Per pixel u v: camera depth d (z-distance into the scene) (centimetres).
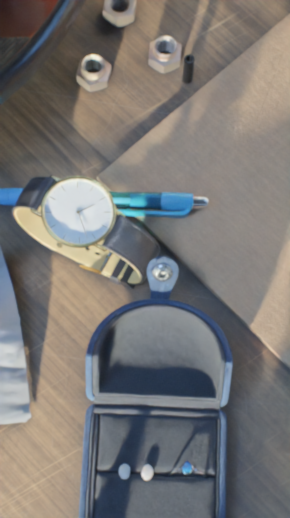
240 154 65.3
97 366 57.0
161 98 67.0
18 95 67.1
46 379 61.1
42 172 65.4
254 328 61.7
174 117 66.1
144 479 57.6
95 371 57.3
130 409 58.8
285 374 61.2
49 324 62.2
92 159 65.6
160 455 58.0
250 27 68.7
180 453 58.1
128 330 59.7
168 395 58.6
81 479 57.7
